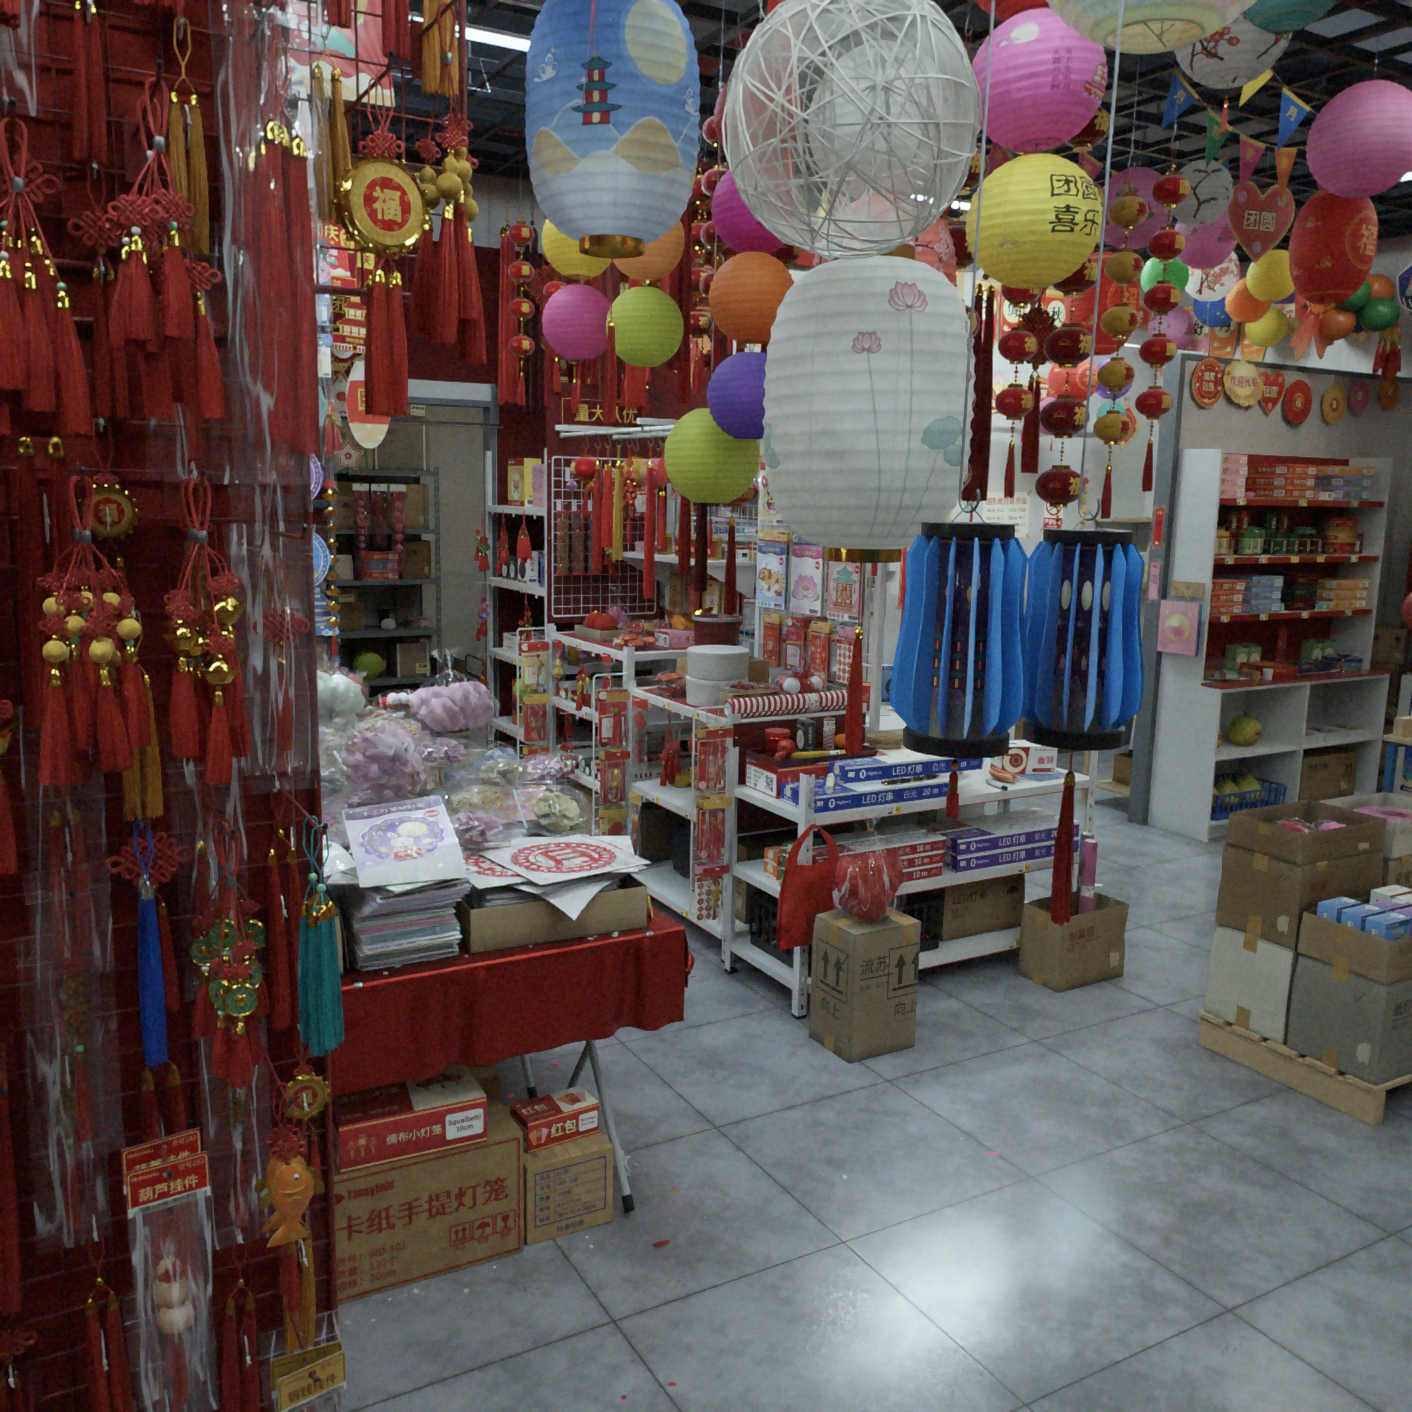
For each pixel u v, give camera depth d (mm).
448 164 1310
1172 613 6428
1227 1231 2998
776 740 4348
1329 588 6879
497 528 6626
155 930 1280
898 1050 3931
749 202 1212
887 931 3826
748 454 3719
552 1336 2577
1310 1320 2678
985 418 4209
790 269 7264
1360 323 6537
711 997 4316
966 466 1439
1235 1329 2644
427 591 8942
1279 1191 3177
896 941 3851
